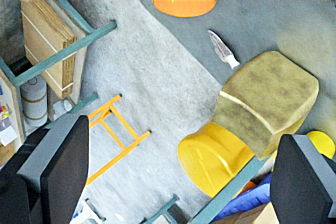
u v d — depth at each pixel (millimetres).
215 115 548
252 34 595
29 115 3489
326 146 581
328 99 555
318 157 89
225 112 532
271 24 556
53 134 88
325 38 500
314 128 610
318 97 568
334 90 537
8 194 62
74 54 2457
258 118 492
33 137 94
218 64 697
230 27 621
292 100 514
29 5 2304
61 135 88
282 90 524
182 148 1703
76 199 97
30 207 67
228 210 2267
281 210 98
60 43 2271
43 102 3360
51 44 2389
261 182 1942
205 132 1644
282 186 99
